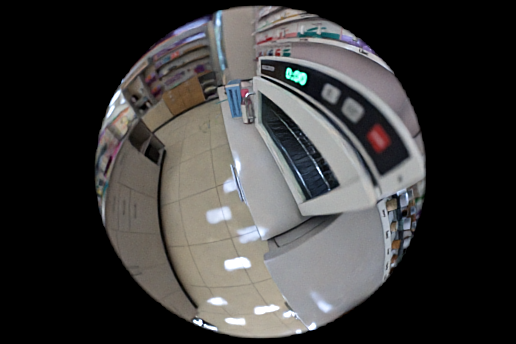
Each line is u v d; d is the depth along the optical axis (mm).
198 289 431
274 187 250
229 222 885
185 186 1041
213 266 646
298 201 206
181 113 1922
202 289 446
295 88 105
